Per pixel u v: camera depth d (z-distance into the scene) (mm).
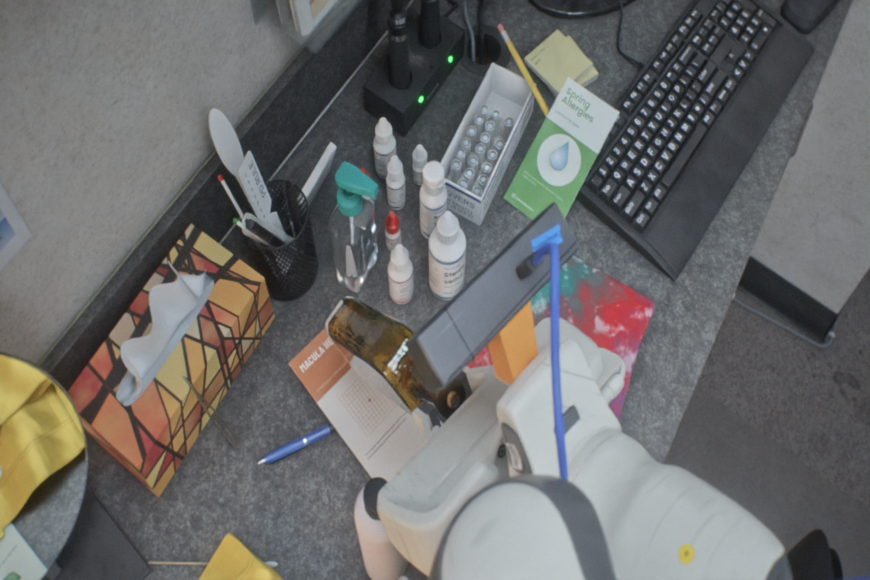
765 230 1785
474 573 353
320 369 932
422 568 544
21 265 759
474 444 565
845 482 1716
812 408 1796
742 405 1799
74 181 779
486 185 1011
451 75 1158
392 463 883
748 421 1782
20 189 722
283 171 1077
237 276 913
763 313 1908
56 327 838
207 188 952
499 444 543
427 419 616
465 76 1157
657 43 1192
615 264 1013
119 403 840
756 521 416
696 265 1013
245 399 926
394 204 1039
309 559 843
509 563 348
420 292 993
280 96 1013
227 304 896
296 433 908
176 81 855
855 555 1640
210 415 863
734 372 1837
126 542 843
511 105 1130
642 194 1038
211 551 846
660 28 1206
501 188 1066
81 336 852
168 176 907
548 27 1204
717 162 1075
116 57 764
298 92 1047
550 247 436
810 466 1733
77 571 828
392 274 948
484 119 1088
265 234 867
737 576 387
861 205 1576
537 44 1188
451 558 366
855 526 1668
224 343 883
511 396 473
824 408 1796
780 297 1874
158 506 867
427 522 516
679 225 1028
